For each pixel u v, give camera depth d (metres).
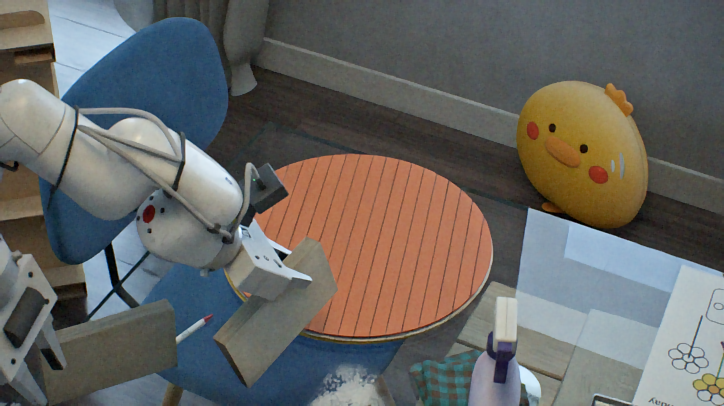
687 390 1.704
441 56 3.297
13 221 2.643
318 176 1.998
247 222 1.521
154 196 1.461
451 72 3.311
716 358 1.750
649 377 1.721
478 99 3.320
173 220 1.439
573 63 3.127
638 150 2.920
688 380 1.718
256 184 1.507
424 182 1.994
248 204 1.472
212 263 1.498
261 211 1.506
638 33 2.998
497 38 3.188
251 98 3.472
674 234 3.100
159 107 2.183
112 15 3.771
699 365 1.739
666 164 3.152
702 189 3.141
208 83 2.289
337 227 1.910
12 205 2.670
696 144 3.094
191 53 2.229
